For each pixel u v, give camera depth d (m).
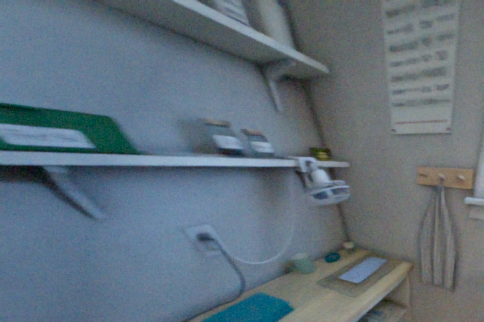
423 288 1.204
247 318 0.594
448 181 0.747
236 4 0.501
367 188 0.961
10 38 0.356
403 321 1.409
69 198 0.441
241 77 0.630
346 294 0.772
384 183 0.901
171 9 0.420
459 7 0.501
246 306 0.641
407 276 1.103
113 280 0.521
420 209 0.894
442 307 1.227
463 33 0.524
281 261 0.906
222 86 0.599
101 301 0.513
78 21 0.401
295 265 0.974
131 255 0.535
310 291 0.804
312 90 0.802
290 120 0.785
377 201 0.979
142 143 0.504
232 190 0.685
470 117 0.620
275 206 0.821
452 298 1.138
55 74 0.396
